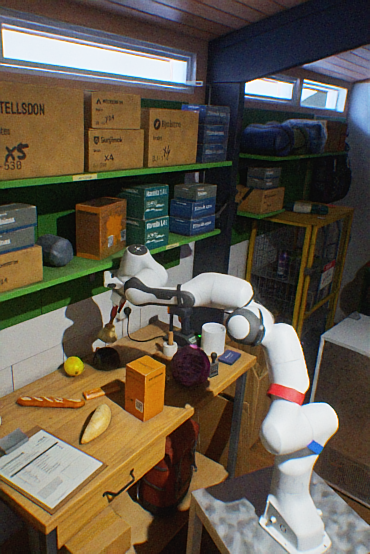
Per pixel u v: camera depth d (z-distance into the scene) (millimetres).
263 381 2701
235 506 1481
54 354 1905
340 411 2396
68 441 1505
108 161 1501
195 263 2597
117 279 1640
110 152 1498
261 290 3493
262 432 1291
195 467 2083
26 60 1516
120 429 1576
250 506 1484
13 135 1192
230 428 2345
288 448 1263
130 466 1515
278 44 2033
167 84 2106
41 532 1265
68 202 1759
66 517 1260
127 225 1809
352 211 3356
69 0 1549
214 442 2488
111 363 1914
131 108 1519
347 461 2439
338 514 1473
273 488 1396
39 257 1396
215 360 1941
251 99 2735
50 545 1281
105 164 1493
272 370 1334
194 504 1510
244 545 1347
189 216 2024
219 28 2070
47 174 1305
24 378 1805
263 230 3241
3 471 1359
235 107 2227
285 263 3031
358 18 1823
